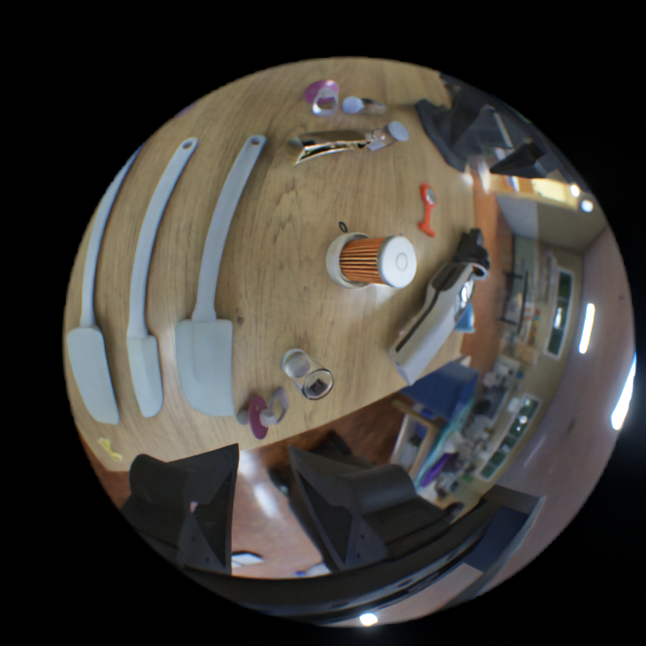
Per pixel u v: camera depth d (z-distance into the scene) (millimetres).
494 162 1305
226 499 53
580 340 2697
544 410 4418
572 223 1500
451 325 250
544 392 4477
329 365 219
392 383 309
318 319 193
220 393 143
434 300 253
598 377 1245
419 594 1331
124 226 50
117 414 67
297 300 173
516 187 977
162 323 103
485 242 2421
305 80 56
